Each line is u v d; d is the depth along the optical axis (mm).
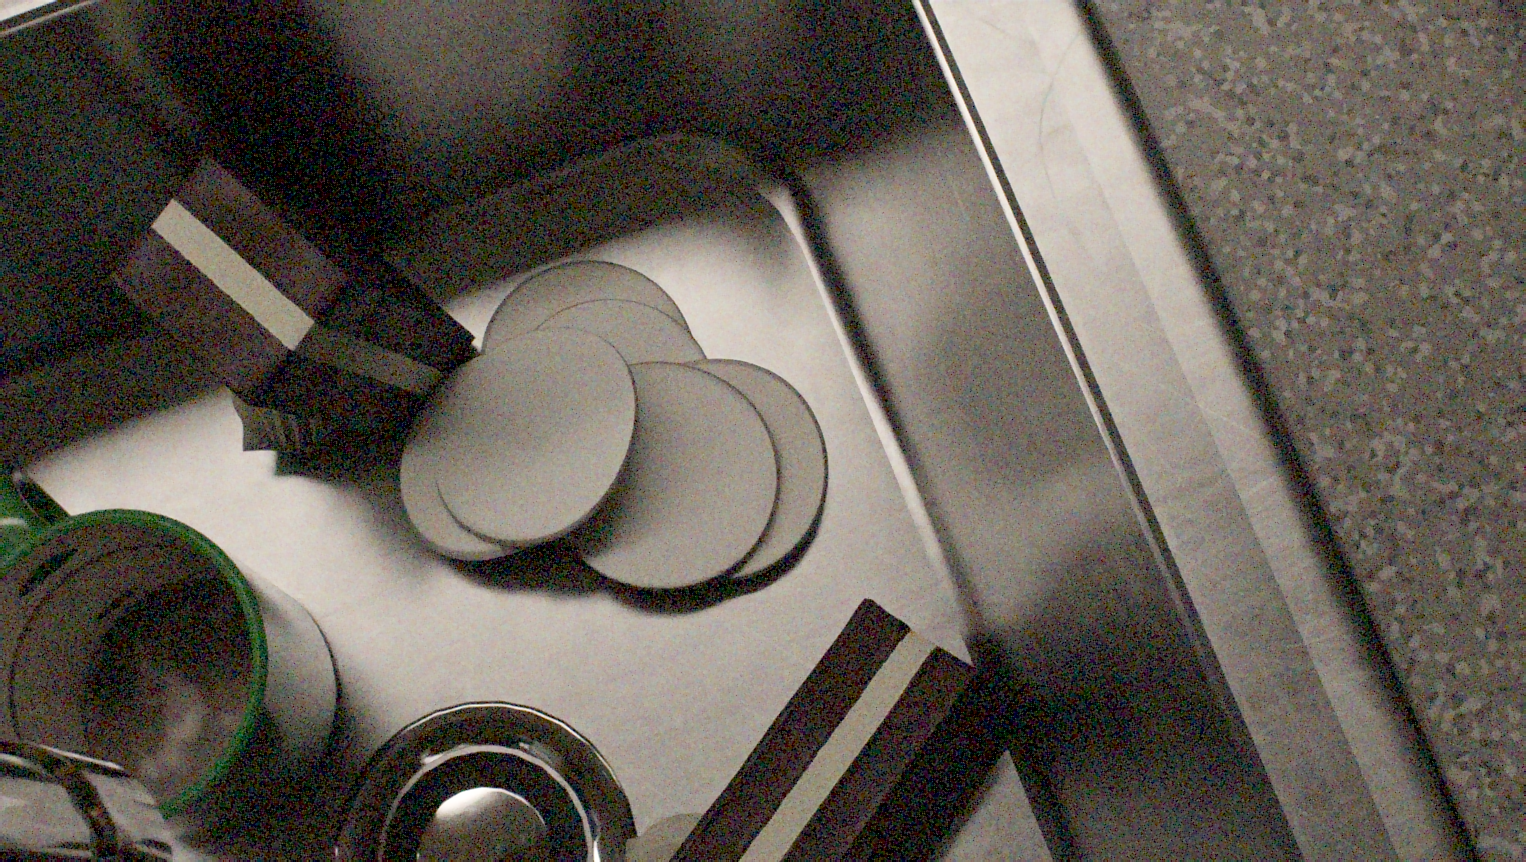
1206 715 406
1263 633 397
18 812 150
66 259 531
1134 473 405
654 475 558
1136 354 411
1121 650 447
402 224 592
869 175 517
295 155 528
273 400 472
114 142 486
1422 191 423
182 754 552
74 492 575
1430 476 408
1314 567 399
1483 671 398
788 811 502
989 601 548
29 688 510
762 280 594
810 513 565
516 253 595
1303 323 416
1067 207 418
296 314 463
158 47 455
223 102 489
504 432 554
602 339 552
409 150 551
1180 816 446
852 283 576
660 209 599
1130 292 414
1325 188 423
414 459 571
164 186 516
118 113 474
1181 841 452
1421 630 400
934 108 444
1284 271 418
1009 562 514
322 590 569
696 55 554
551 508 536
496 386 562
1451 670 398
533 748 558
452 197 590
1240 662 396
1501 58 431
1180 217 417
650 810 556
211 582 563
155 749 552
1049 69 426
